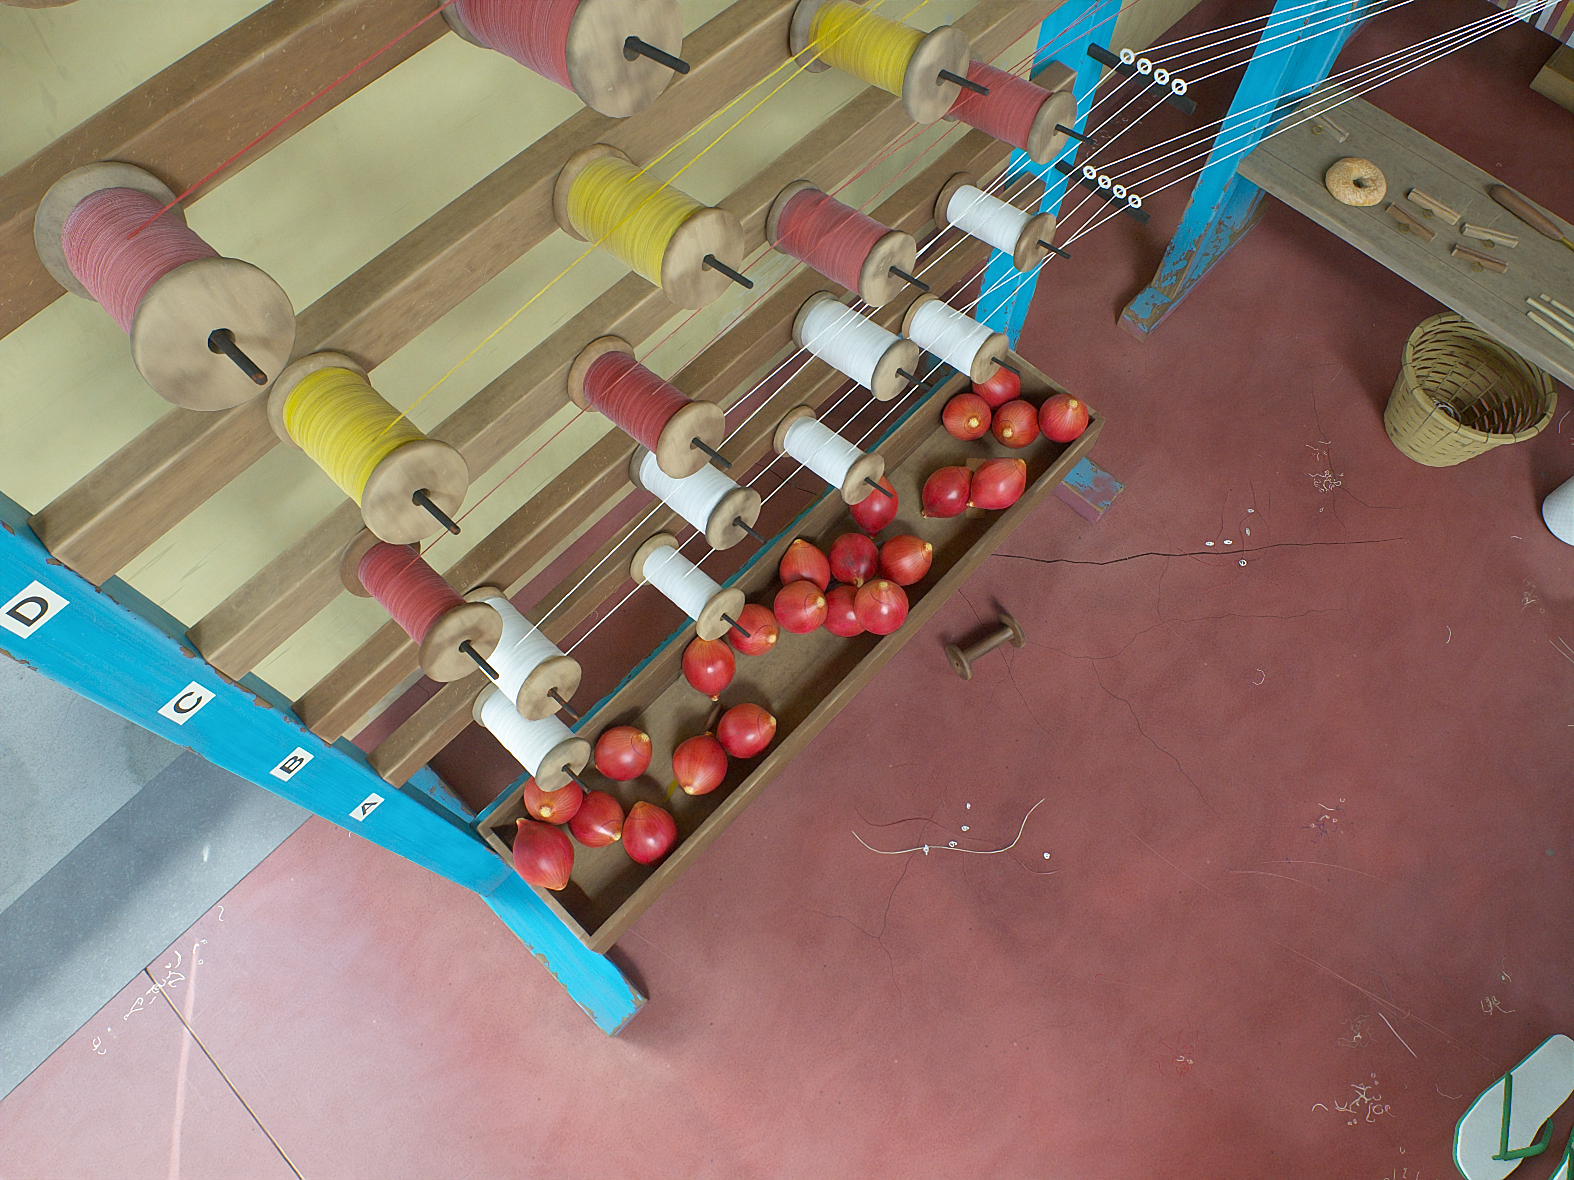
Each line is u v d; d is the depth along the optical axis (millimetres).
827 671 1423
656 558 1074
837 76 1326
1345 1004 1422
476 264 635
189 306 373
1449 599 1668
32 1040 1423
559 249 1147
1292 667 1626
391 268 604
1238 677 1621
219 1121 1382
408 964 1466
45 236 411
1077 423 1465
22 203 413
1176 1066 1396
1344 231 1506
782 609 1363
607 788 1362
